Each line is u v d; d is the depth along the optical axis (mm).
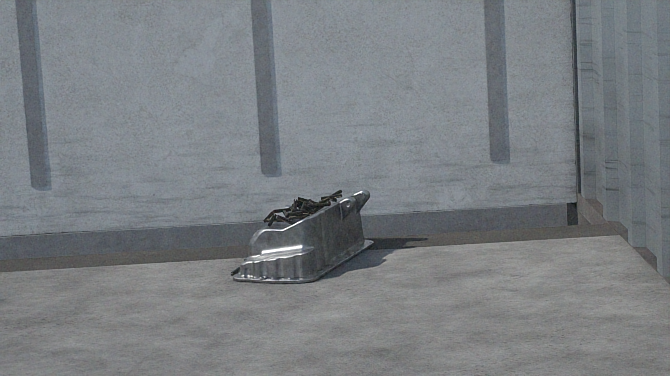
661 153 3491
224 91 4472
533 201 4548
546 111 4508
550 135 4519
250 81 4470
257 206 4527
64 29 4431
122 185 4506
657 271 3584
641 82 3759
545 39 4475
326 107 4488
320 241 3750
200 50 4452
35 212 4511
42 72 4449
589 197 4432
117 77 4457
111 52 4445
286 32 4451
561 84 4497
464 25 4462
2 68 4444
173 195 4515
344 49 4463
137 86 4463
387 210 4540
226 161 4504
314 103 4485
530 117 4509
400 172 4523
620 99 4021
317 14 4445
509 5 4457
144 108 4473
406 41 4465
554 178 4539
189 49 4450
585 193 4435
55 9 4422
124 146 4488
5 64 4442
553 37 4475
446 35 4465
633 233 3831
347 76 4476
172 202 4518
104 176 4500
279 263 3685
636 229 3826
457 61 4478
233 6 4435
